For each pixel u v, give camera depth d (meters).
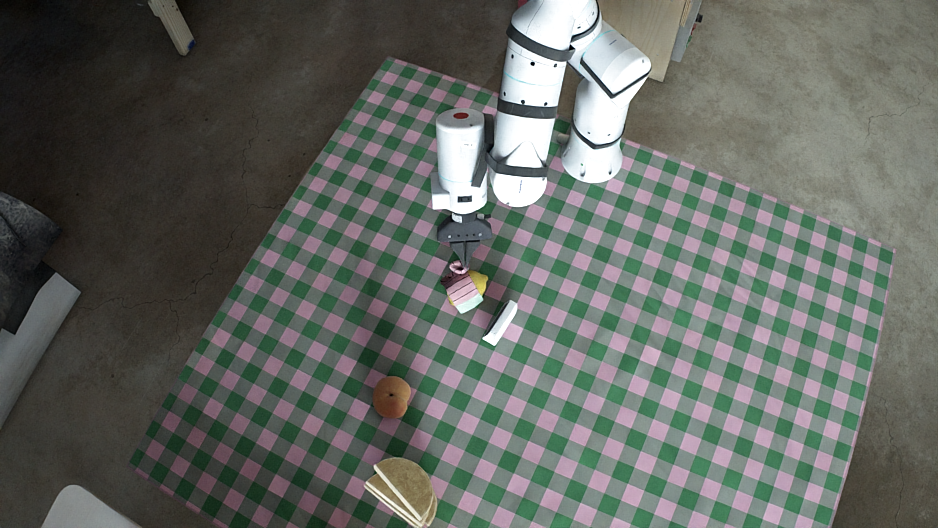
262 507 1.392
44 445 2.184
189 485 1.414
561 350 1.529
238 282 1.630
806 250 1.614
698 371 1.493
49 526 1.247
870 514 1.988
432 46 2.916
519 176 1.204
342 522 1.376
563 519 1.365
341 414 1.480
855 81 2.782
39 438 2.196
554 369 1.510
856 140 2.640
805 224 1.646
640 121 2.703
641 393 1.477
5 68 3.038
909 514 1.973
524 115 1.150
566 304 1.577
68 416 2.234
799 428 1.422
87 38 3.078
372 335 1.560
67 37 3.096
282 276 1.633
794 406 1.445
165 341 2.356
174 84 2.895
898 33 2.918
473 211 1.425
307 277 1.630
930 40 2.901
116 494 2.109
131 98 2.875
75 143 2.781
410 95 1.862
